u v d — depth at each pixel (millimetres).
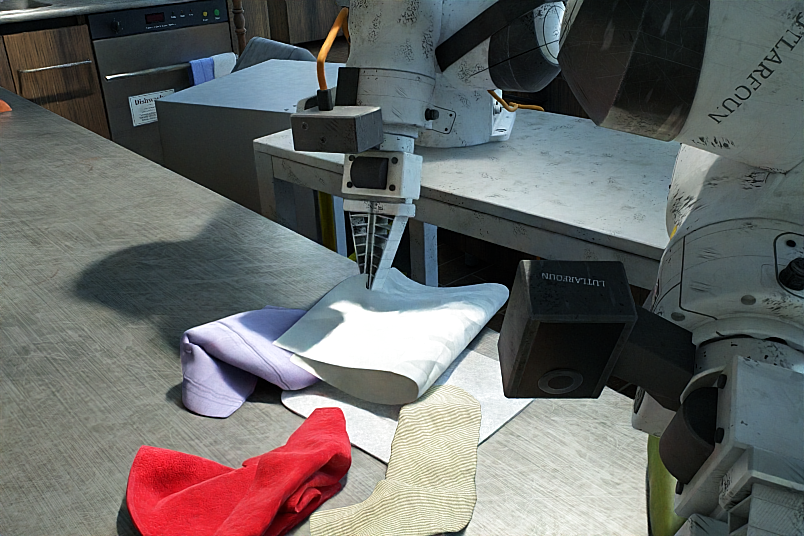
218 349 659
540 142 1167
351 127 663
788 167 346
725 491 294
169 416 641
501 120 1248
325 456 540
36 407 659
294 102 1752
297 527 524
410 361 636
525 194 976
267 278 862
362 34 736
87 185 1161
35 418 645
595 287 339
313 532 511
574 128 1226
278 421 629
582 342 341
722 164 395
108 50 3181
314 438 571
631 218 896
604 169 1049
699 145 357
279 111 1687
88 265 909
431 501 521
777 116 324
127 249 946
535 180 1020
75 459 596
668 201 426
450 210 1007
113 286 858
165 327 772
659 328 353
